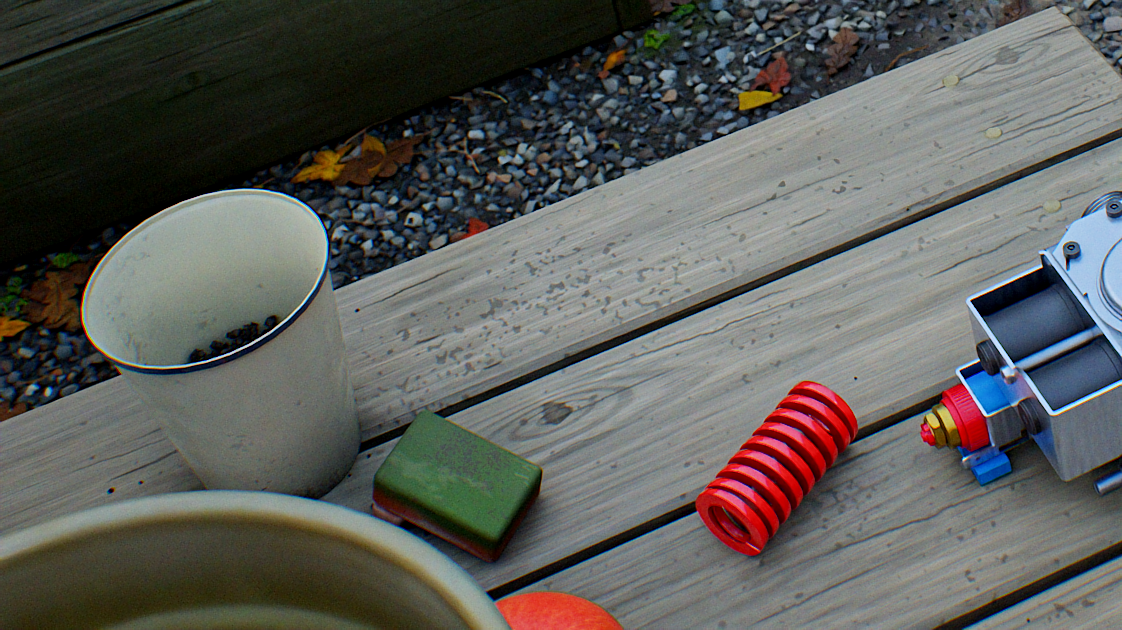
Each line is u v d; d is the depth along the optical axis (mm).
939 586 812
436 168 2321
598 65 2423
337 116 2357
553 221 999
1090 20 2371
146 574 620
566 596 748
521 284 969
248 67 2280
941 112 1021
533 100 2391
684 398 903
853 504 848
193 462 865
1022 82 1029
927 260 946
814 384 857
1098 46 2335
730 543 837
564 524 860
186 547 615
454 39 2366
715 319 936
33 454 929
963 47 1056
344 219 2271
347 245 2248
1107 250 830
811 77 2353
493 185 2291
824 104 1037
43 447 931
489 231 999
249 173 2363
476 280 975
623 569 838
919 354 904
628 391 910
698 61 2409
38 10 2149
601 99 2374
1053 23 1061
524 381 932
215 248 892
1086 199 962
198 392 821
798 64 2377
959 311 920
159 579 621
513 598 749
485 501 845
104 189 2287
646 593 828
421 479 847
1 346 2200
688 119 2331
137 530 611
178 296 891
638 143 2312
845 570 824
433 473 849
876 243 959
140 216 2331
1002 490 843
